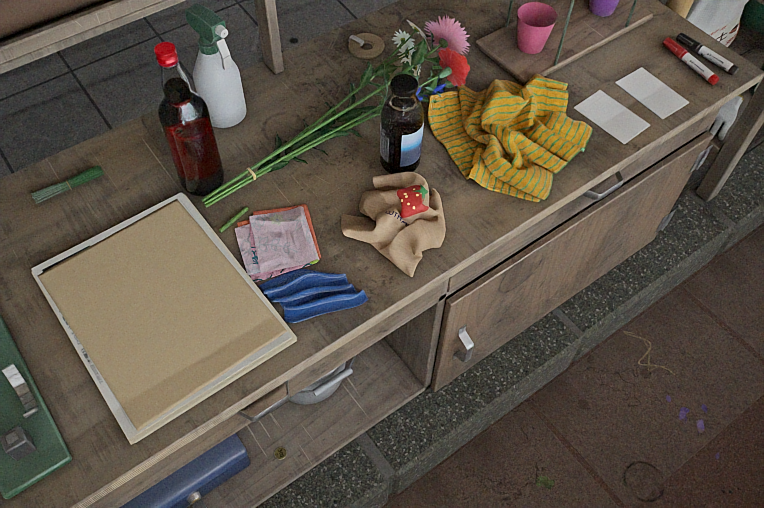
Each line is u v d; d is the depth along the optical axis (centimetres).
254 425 154.3
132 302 107.3
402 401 157.9
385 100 123.7
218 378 100.6
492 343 161.7
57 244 114.3
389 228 110.7
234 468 145.1
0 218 117.0
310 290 107.9
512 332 165.4
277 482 147.5
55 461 93.1
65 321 105.3
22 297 108.7
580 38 142.7
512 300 148.7
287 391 109.0
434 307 131.5
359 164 124.9
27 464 92.8
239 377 101.9
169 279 109.7
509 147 121.1
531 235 133.3
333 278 110.7
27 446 91.9
